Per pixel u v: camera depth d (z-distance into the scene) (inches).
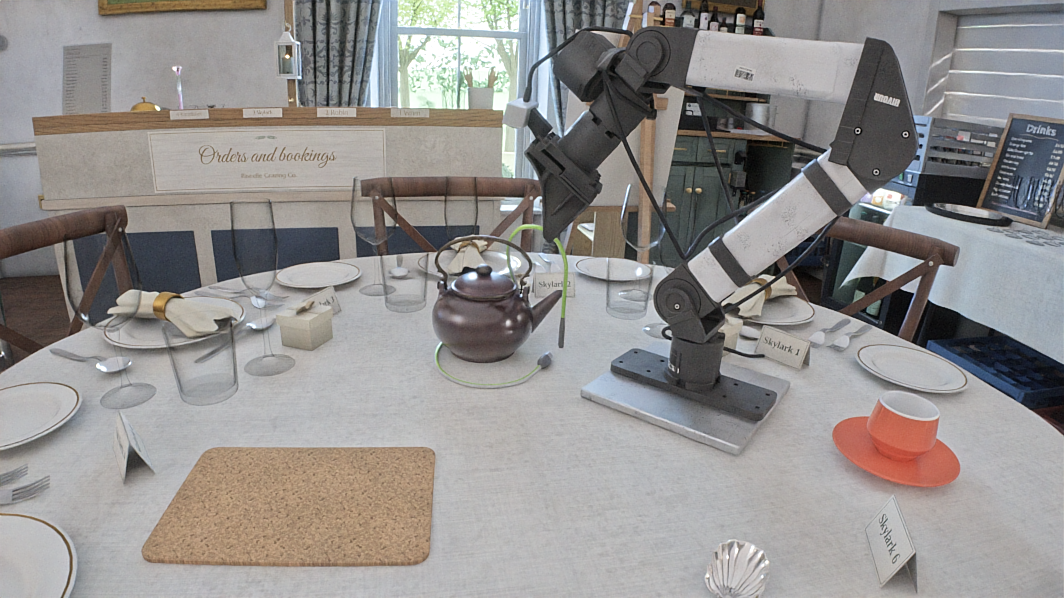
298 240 62.29
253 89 130.93
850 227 48.96
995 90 108.41
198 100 129.09
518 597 16.59
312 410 25.72
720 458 23.65
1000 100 107.85
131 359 29.28
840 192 21.28
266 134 57.69
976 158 99.15
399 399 27.09
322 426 24.55
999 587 16.67
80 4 115.42
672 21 138.28
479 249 47.79
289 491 20.17
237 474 20.82
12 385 25.72
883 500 21.12
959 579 17.15
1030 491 21.44
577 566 17.83
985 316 77.95
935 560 18.03
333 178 60.67
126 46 121.17
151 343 29.85
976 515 20.14
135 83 124.51
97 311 60.23
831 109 150.23
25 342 35.50
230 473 20.84
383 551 17.79
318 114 58.07
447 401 27.13
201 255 60.76
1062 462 23.36
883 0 127.88
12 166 124.02
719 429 24.84
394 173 61.80
